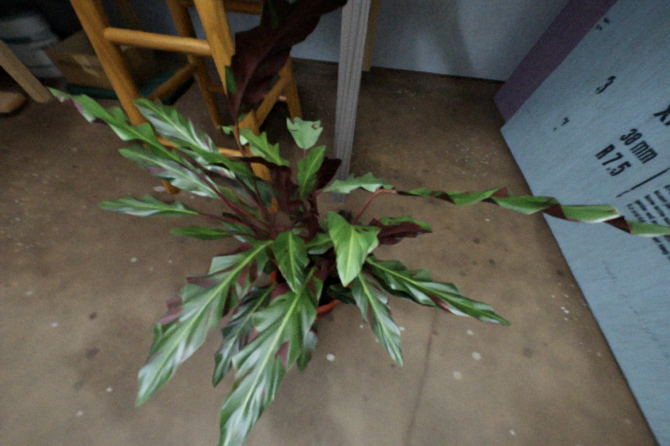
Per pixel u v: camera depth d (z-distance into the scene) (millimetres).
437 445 388
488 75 1078
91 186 665
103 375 424
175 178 255
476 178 742
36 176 677
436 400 422
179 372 430
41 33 896
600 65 595
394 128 873
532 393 433
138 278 524
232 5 496
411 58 1070
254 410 136
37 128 795
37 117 828
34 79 840
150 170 257
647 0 529
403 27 987
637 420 417
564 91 672
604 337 492
